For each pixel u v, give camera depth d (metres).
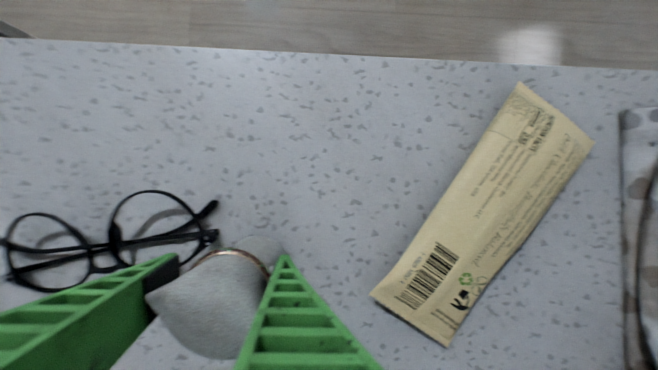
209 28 1.096
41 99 0.193
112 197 0.193
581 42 1.079
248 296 0.112
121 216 0.193
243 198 0.192
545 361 0.191
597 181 0.189
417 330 0.192
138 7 1.098
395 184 0.190
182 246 0.193
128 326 0.099
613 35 1.077
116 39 1.101
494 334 0.191
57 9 1.102
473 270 0.174
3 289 0.195
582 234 0.189
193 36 1.097
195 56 0.191
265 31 1.093
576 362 0.191
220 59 0.191
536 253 0.190
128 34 1.101
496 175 0.170
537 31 1.080
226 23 1.095
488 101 0.189
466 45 1.084
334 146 0.191
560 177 0.173
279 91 0.190
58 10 1.102
